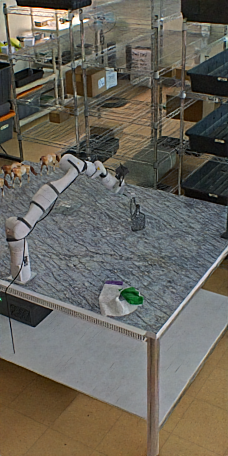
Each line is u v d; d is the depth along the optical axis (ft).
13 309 12.451
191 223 11.721
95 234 11.468
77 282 10.104
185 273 10.236
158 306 9.464
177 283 9.989
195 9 12.165
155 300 9.602
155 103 13.529
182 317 12.503
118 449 10.593
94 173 10.853
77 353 11.643
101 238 11.332
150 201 12.582
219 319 12.409
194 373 11.137
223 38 16.079
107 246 11.076
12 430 11.036
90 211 12.280
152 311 9.359
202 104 16.165
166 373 11.095
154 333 8.907
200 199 13.874
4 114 23.151
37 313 12.317
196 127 13.784
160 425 10.135
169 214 12.065
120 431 10.939
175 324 12.313
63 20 26.122
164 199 12.641
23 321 12.457
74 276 10.261
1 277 10.303
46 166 13.814
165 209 12.255
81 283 10.075
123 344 11.829
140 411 10.318
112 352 11.637
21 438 10.870
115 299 9.379
